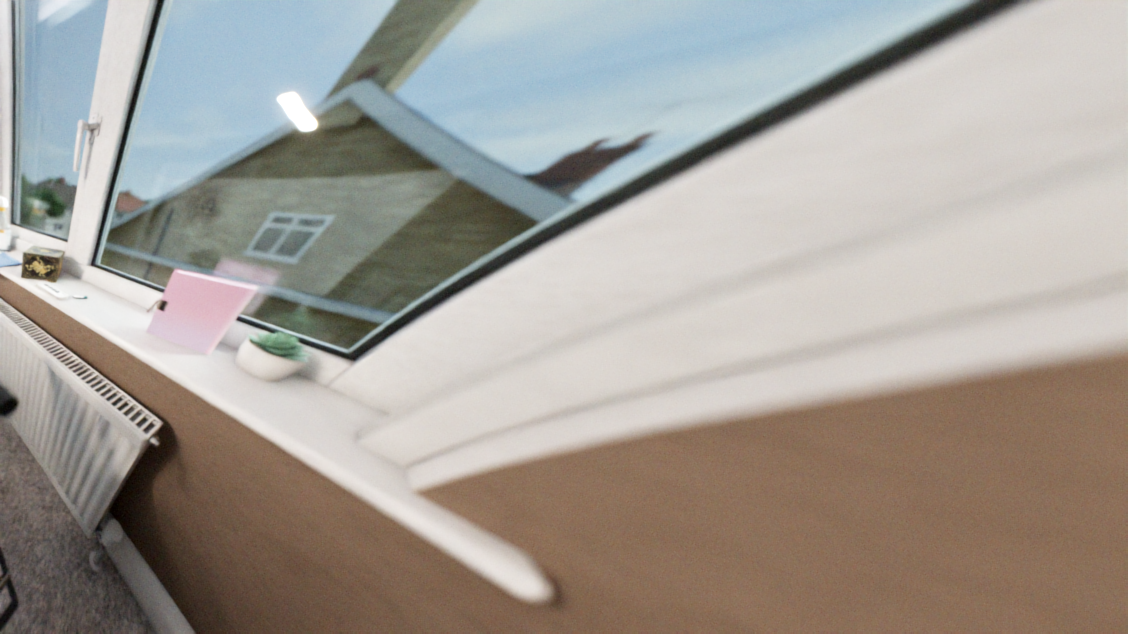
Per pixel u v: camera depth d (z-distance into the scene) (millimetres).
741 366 229
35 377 740
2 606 724
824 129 268
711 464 224
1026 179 206
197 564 572
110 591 768
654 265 298
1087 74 247
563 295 320
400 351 390
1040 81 250
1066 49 248
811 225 274
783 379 218
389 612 363
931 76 257
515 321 336
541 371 262
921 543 210
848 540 217
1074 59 248
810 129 270
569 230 323
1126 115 246
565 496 256
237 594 518
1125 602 199
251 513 444
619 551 254
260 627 504
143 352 480
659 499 237
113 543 661
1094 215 195
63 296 661
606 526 252
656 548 246
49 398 716
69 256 894
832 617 229
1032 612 207
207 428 455
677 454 228
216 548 521
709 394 228
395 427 323
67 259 880
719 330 228
